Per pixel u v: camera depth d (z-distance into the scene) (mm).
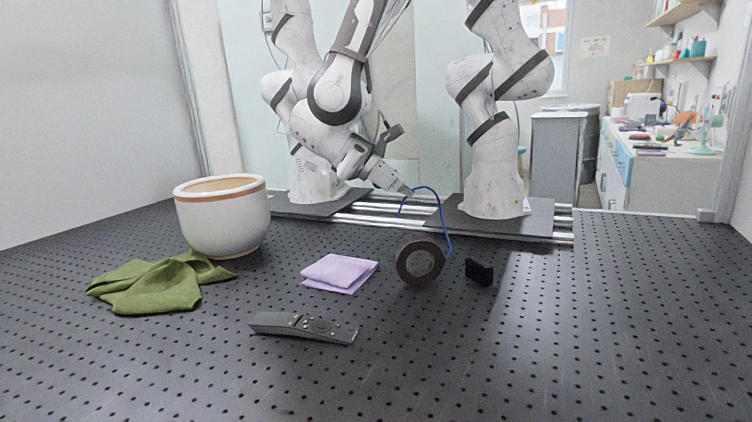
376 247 890
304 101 791
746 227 829
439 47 1193
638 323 570
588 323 576
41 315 684
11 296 756
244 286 744
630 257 773
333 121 698
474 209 975
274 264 832
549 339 546
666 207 2111
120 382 509
